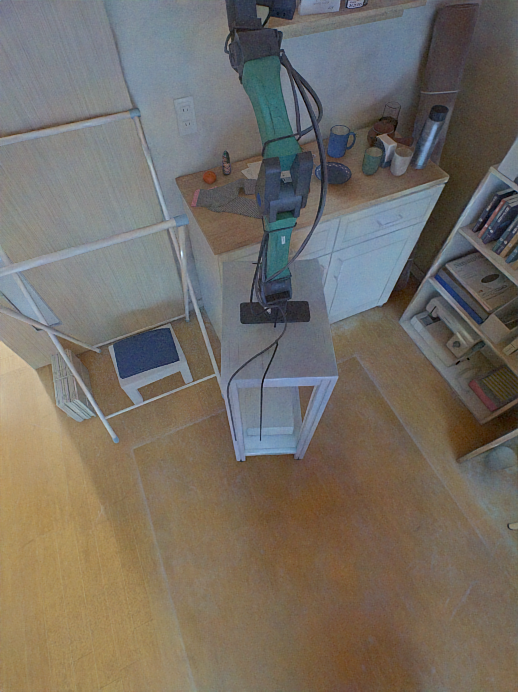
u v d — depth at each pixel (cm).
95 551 148.2
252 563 145.8
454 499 158.3
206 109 128.2
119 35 102.8
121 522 153.7
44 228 133.0
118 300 176.9
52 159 116.2
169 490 160.4
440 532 151.6
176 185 146.5
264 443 156.4
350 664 129.6
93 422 177.0
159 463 166.6
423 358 195.6
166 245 162.5
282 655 130.9
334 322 208.3
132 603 139.0
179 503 157.6
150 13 101.9
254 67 62.6
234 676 128.0
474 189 169.6
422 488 160.8
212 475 163.7
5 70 95.3
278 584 142.1
